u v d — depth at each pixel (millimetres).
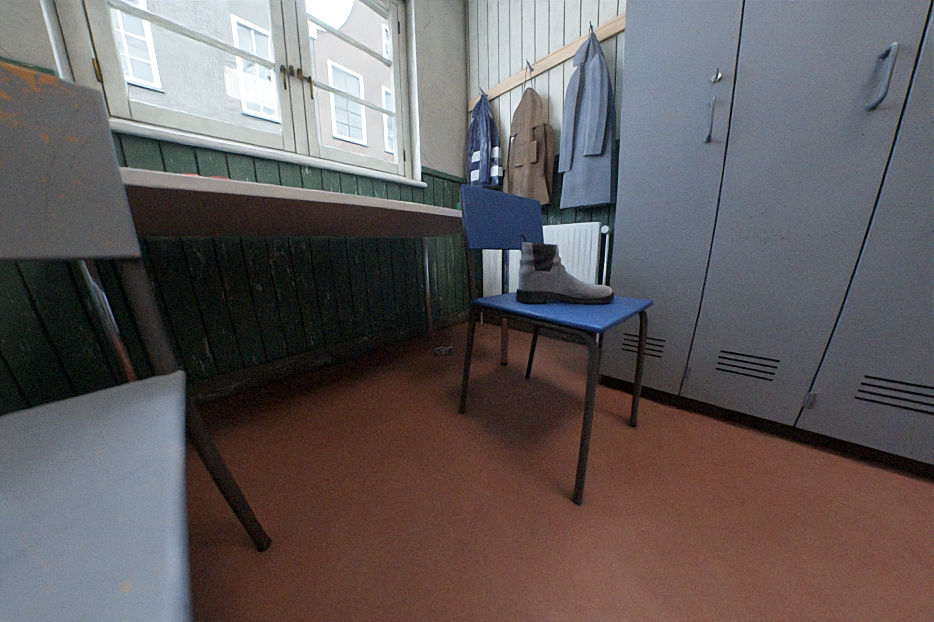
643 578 361
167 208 410
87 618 68
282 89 994
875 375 477
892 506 411
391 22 1291
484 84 1592
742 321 642
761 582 333
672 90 641
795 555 361
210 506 489
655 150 707
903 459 482
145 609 72
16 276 541
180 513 110
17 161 172
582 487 496
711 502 475
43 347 589
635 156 748
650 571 370
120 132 636
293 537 439
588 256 1299
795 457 559
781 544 380
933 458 430
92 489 115
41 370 590
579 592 352
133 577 80
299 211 544
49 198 186
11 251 171
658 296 788
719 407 746
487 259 1806
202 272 848
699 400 750
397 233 1212
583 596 346
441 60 1493
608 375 961
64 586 75
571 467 608
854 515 407
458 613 334
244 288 959
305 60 1033
